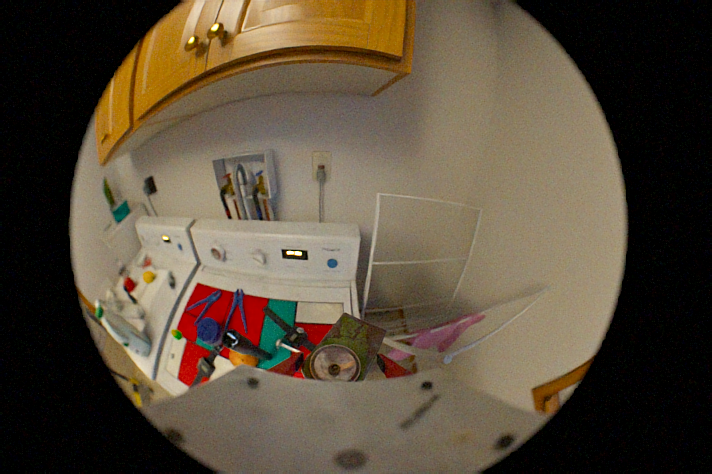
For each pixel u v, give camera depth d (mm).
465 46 209
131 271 254
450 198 646
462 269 652
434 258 908
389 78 210
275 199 602
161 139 310
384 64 157
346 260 512
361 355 139
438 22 162
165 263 406
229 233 440
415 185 603
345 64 168
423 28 200
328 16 87
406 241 793
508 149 356
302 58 143
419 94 383
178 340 201
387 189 610
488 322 412
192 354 195
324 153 505
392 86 372
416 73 334
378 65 159
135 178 340
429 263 935
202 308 326
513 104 251
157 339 155
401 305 1295
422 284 1017
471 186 607
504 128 344
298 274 522
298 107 403
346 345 151
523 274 306
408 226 732
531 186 282
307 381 54
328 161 524
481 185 541
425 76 337
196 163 445
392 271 945
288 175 547
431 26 185
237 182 439
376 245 794
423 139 487
